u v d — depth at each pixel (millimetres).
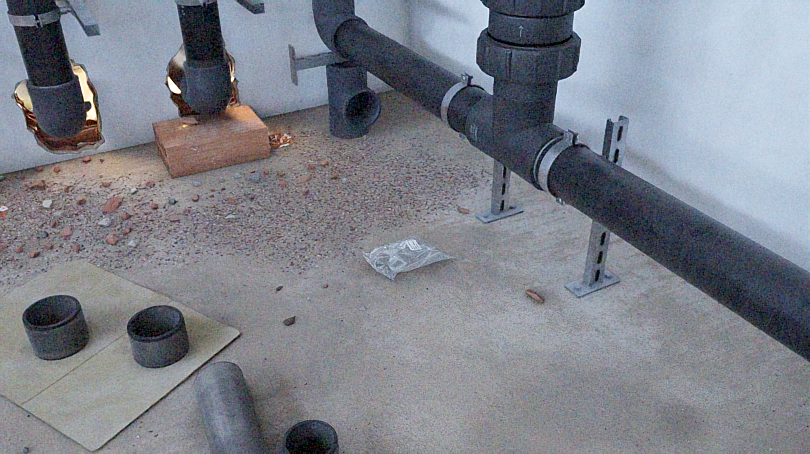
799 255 1486
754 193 1541
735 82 1510
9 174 2176
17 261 1787
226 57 2150
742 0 1446
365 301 1640
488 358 1477
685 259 1172
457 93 1685
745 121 1514
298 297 1654
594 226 1592
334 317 1593
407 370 1450
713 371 1440
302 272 1737
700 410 1353
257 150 2225
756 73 1462
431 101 1754
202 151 2145
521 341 1520
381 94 2687
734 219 1604
